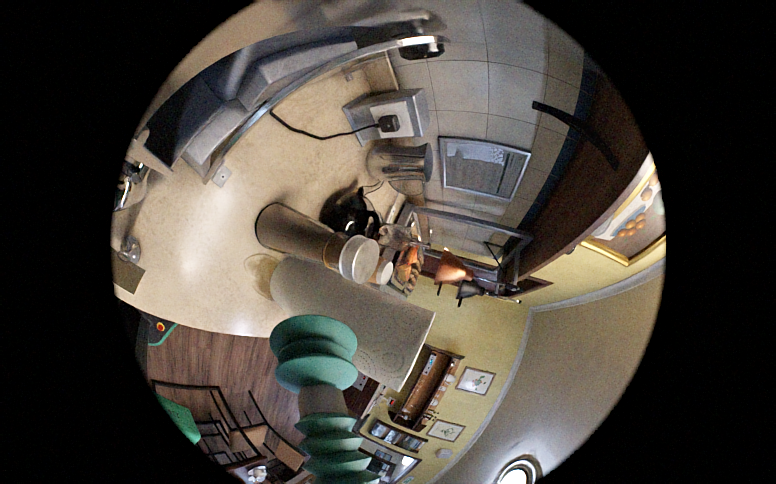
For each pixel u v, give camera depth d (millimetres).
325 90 208
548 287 924
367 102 261
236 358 675
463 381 1551
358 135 339
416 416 1442
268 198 207
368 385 1516
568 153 203
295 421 1222
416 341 142
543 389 635
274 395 976
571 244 235
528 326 1550
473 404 1315
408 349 137
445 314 2097
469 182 527
